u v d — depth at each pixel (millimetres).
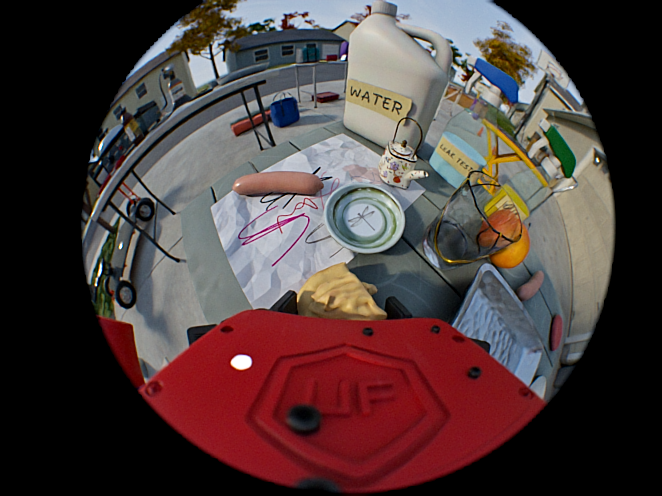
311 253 176
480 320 138
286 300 98
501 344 115
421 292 161
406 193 230
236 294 143
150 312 412
